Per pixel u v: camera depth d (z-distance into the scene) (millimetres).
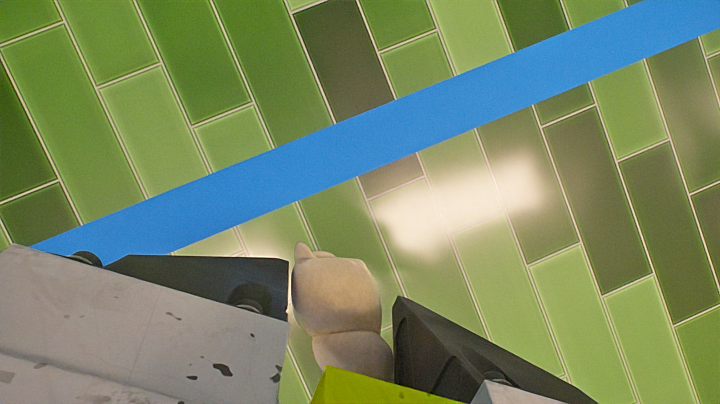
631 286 255
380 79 233
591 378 257
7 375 51
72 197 222
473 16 235
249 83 227
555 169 246
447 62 236
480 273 246
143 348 62
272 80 228
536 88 241
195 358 63
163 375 59
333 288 124
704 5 247
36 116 218
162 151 225
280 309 88
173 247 229
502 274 247
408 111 235
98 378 54
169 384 58
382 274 241
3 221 220
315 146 232
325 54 229
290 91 229
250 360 67
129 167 224
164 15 220
